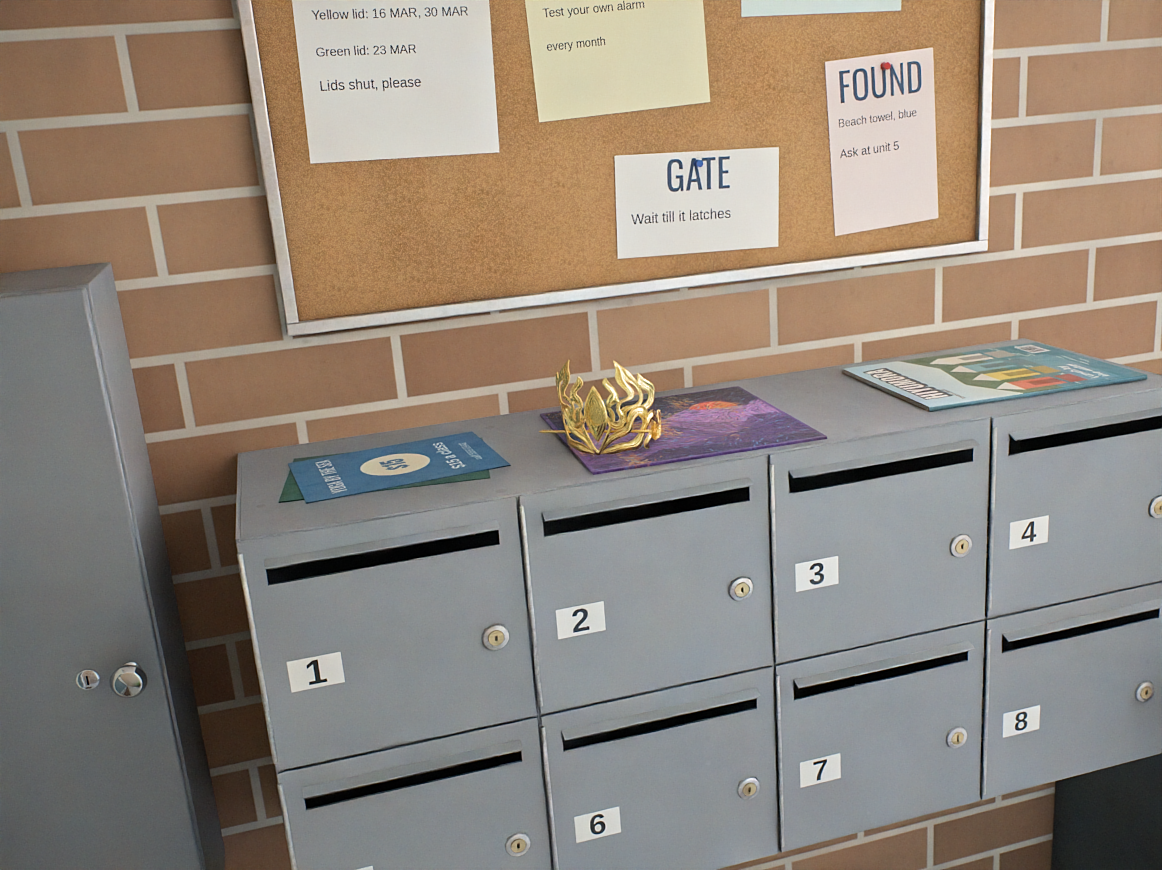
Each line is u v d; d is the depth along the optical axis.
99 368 1.043
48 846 1.144
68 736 1.121
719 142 1.349
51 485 1.056
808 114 1.371
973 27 1.403
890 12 1.367
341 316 1.277
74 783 1.135
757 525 1.165
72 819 1.144
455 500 1.079
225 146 1.209
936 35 1.392
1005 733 1.331
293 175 1.224
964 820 1.750
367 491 1.120
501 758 1.465
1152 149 1.535
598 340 1.382
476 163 1.275
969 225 1.472
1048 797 1.788
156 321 1.234
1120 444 1.270
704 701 1.198
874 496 1.196
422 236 1.279
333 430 1.319
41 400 1.035
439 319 1.321
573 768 1.177
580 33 1.270
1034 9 1.433
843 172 1.403
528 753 1.158
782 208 1.393
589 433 1.253
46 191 1.172
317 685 1.074
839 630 1.227
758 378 1.448
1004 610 1.284
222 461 1.293
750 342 1.440
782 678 1.222
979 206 1.462
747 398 1.346
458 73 1.244
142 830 1.168
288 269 1.240
